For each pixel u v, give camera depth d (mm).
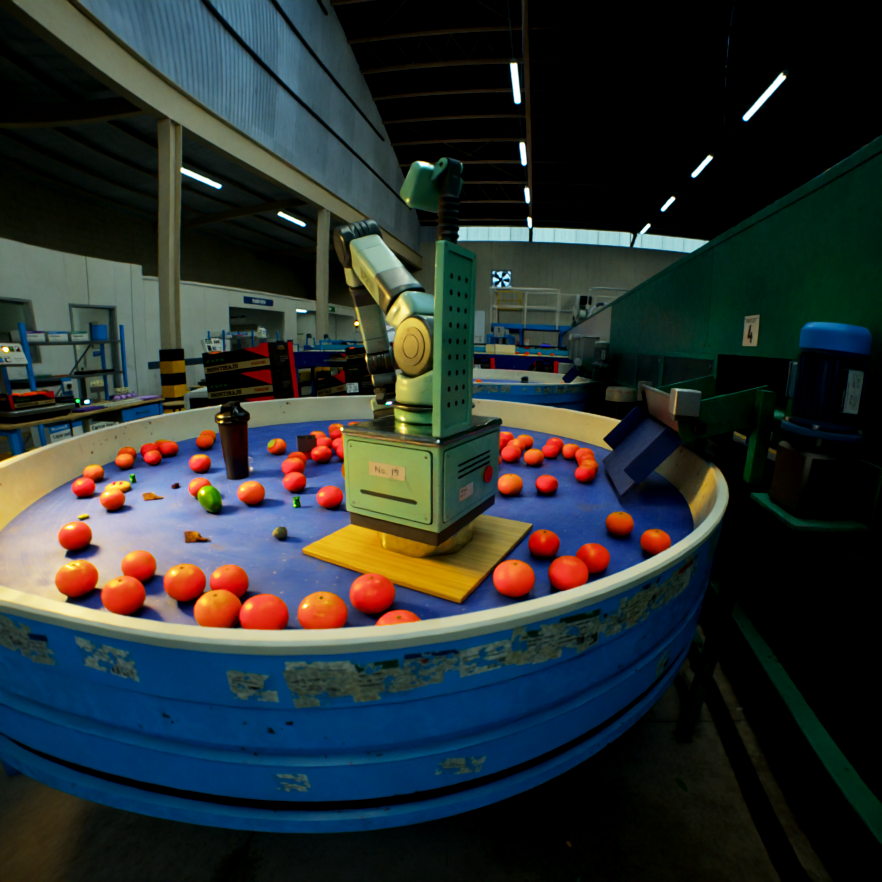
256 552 820
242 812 468
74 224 9026
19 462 960
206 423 1865
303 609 574
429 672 446
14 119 5749
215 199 10300
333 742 444
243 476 1268
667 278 2044
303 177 9668
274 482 1247
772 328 1041
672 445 1089
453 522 781
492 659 470
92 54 4457
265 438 1819
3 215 7712
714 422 1060
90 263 6261
